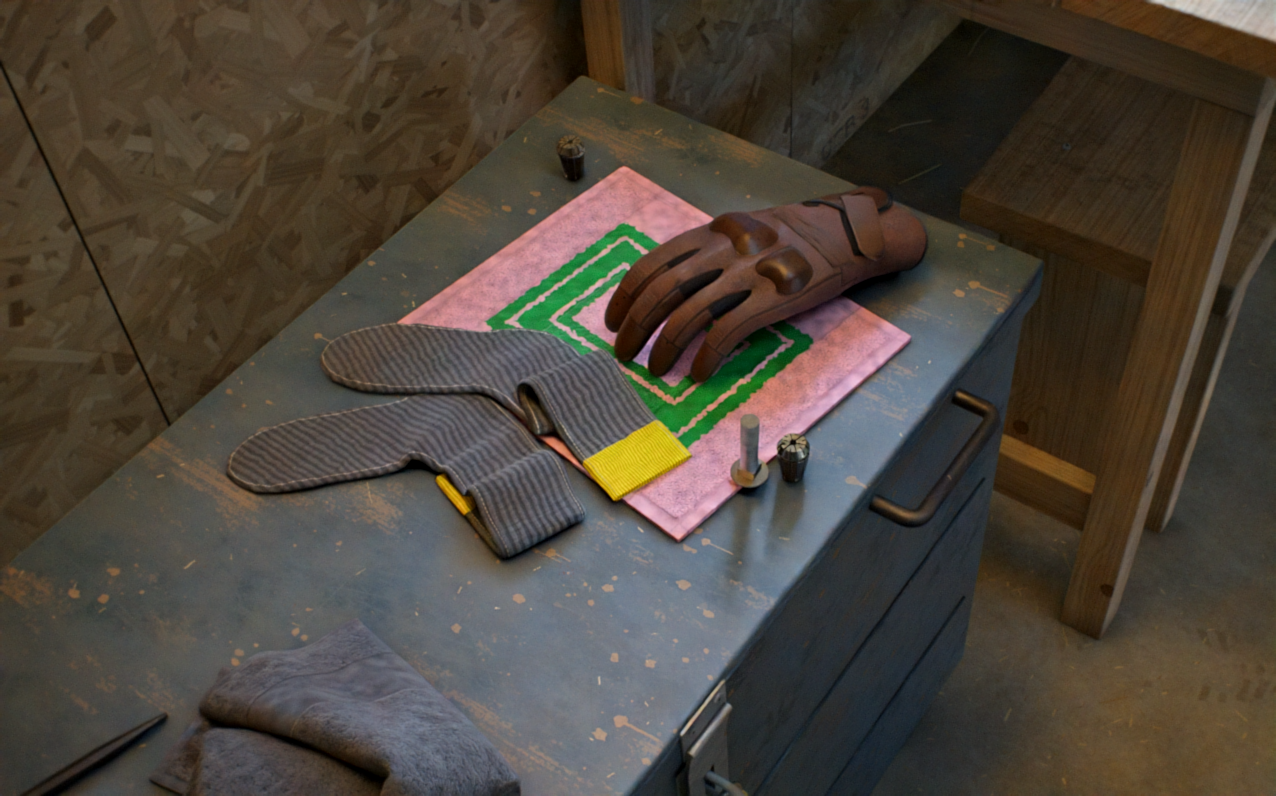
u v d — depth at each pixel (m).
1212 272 1.166
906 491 1.065
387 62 1.238
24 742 0.870
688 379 1.024
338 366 1.044
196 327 1.184
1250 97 1.038
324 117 1.204
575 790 0.837
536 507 0.944
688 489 0.963
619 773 0.842
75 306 1.074
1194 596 1.585
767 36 1.763
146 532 0.965
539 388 0.982
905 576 1.165
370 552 0.947
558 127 1.210
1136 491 1.370
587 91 1.238
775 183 1.156
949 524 1.210
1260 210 1.313
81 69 0.994
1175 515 1.652
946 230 1.114
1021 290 1.073
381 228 1.322
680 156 1.181
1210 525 1.642
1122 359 1.493
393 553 0.946
